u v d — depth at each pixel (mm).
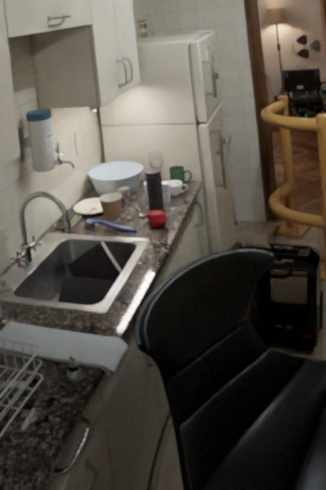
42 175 2277
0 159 1433
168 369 1441
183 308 1583
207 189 2708
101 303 1619
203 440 1364
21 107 2163
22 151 2116
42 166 2082
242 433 1478
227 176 3150
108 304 1606
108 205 2239
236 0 4032
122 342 1393
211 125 2795
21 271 1892
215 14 4096
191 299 1617
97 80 2186
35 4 1712
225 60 4089
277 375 1619
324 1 7749
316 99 6253
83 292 1862
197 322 1614
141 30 3928
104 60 2268
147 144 2812
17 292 1777
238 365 1603
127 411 1505
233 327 1659
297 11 7927
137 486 1521
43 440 1025
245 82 4044
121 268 1879
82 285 1880
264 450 1440
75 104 2228
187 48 2705
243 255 1744
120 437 1429
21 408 1131
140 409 1616
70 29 2216
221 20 4082
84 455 1200
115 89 2366
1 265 1909
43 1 1769
